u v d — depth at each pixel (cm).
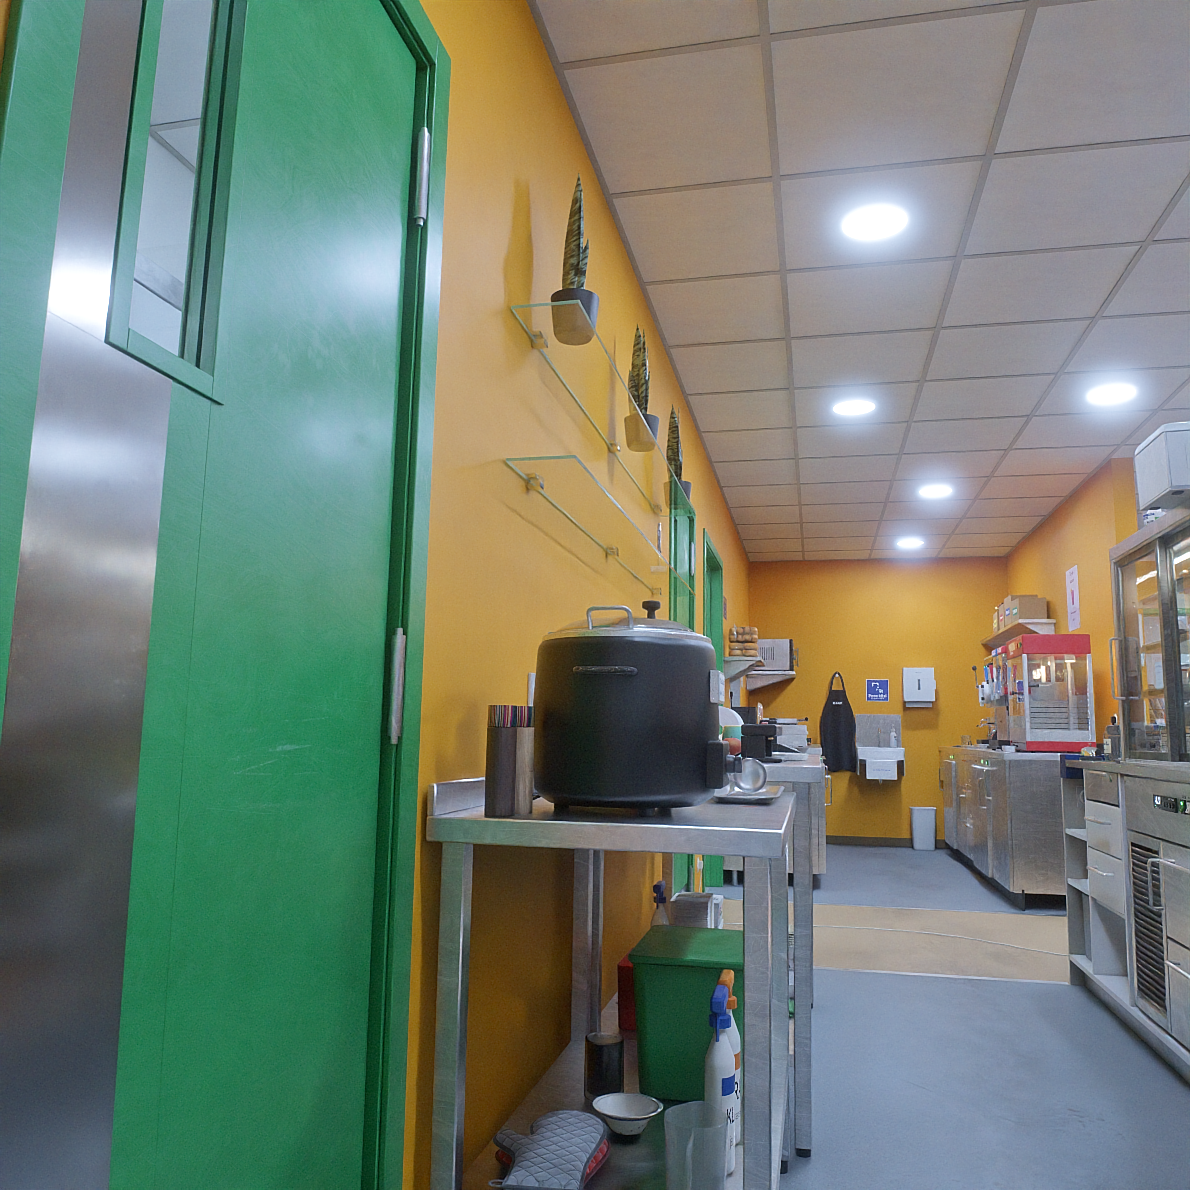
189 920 96.2
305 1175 116.7
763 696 896.4
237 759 104.9
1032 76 235.3
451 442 165.8
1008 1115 246.8
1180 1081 271.6
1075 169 273.9
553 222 234.2
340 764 127.8
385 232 143.6
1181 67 230.1
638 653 156.2
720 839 139.5
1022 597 735.1
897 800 856.3
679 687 157.3
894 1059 289.7
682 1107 187.0
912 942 456.0
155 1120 90.4
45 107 75.9
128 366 88.6
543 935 216.5
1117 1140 231.1
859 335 392.5
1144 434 512.2
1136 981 302.4
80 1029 81.2
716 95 245.9
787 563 909.3
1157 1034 281.0
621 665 155.7
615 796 153.1
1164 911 277.5
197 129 263.2
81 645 82.4
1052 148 264.0
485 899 179.1
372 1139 133.6
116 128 87.1
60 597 80.1
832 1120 242.9
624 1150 167.1
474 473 176.9
